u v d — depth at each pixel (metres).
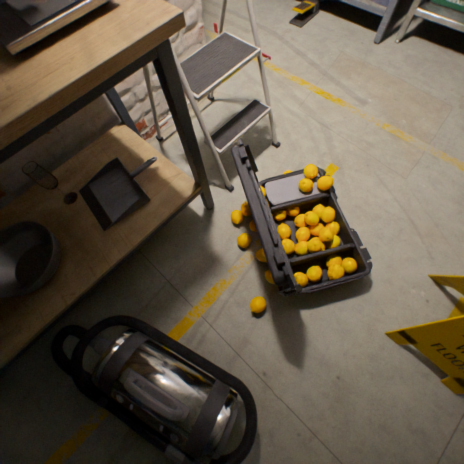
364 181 1.269
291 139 1.407
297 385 0.943
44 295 0.902
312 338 1.003
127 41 0.471
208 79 0.945
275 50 1.722
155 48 0.541
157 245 1.208
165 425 0.714
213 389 0.771
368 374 0.942
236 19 1.897
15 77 0.451
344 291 1.065
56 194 1.075
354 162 1.318
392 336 0.966
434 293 1.038
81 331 0.903
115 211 1.016
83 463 0.894
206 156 1.401
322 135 1.404
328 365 0.962
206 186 1.078
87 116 1.125
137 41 0.474
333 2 1.898
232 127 1.158
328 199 1.159
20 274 0.937
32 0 0.493
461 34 1.657
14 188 1.088
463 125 1.365
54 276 0.928
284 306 1.058
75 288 0.905
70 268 0.936
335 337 0.998
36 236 0.963
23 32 0.454
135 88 1.210
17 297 0.906
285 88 1.570
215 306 1.077
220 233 1.210
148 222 0.991
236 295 1.089
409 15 1.521
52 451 0.914
